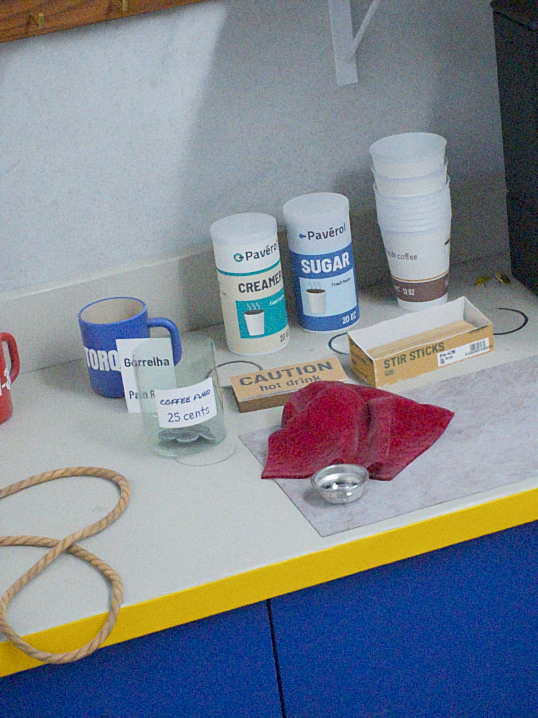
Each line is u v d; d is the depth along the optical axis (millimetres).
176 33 2360
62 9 2280
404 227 2395
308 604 2008
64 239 2405
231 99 2413
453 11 2471
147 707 1987
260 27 2393
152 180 2416
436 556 2041
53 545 2019
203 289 2463
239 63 2400
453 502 2013
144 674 1972
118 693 1970
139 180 2410
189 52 2374
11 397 2367
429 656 2083
